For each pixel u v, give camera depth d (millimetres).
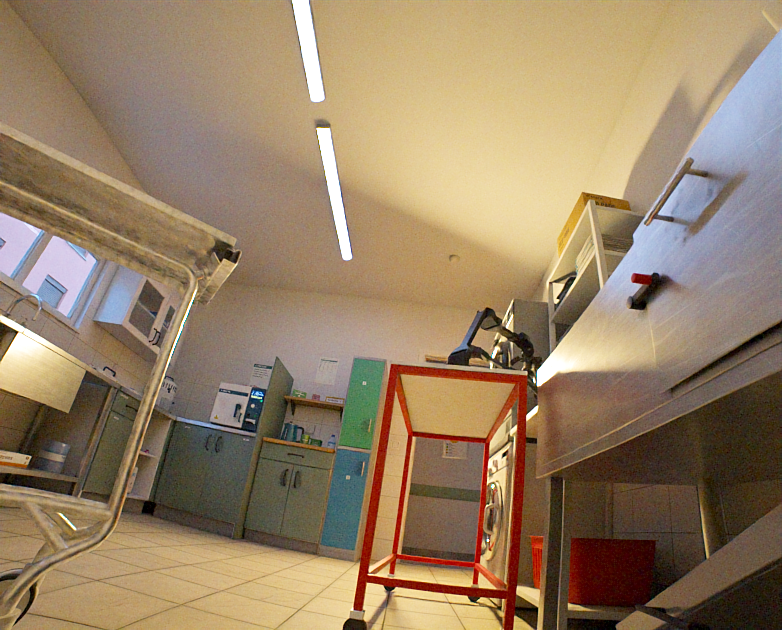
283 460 3349
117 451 2631
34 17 2087
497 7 1805
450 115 2452
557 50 1947
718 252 467
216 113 2617
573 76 2061
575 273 2323
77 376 2215
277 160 2979
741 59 1211
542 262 3636
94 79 2404
